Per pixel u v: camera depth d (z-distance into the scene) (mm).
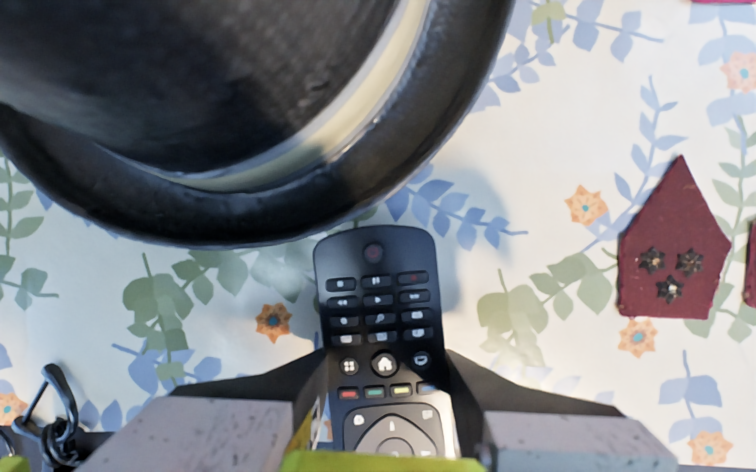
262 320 151
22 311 156
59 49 57
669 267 139
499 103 141
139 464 66
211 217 144
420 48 138
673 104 138
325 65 97
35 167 134
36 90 66
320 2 80
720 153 138
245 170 119
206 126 90
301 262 149
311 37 86
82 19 53
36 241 154
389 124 140
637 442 71
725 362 142
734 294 141
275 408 82
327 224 123
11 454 159
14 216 153
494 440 72
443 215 144
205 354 153
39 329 155
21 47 55
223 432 74
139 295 153
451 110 129
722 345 142
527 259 144
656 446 70
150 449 69
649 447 70
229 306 151
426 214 144
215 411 80
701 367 143
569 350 145
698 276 139
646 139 139
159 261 151
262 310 150
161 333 153
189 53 67
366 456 54
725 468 146
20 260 154
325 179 143
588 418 78
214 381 98
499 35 124
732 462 145
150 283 152
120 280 152
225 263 150
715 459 145
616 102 139
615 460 68
